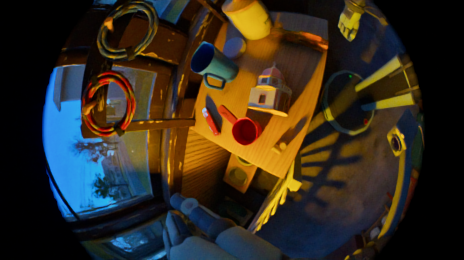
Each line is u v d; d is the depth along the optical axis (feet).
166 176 1.844
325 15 1.928
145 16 0.659
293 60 0.966
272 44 1.045
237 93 1.334
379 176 1.574
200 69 1.134
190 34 1.260
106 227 0.674
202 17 1.130
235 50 1.217
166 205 2.179
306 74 0.924
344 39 1.887
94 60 0.303
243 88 1.289
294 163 1.677
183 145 2.062
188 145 2.263
